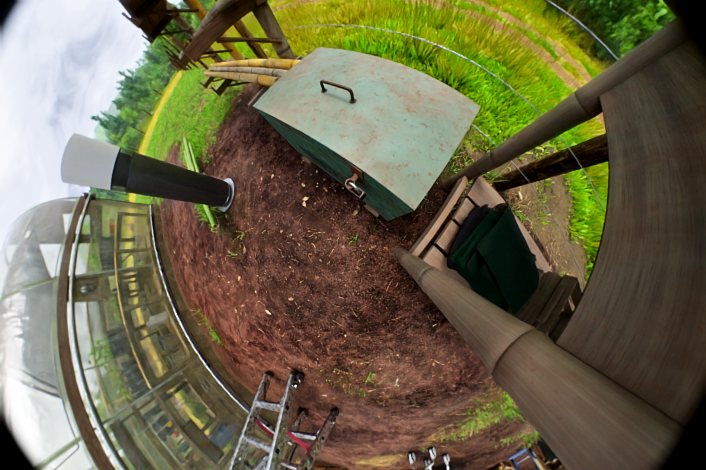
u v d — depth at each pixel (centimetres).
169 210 126.9
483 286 29.7
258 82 45.8
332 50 31.1
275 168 81.5
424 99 24.7
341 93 28.6
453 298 15.0
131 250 66.8
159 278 140.4
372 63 27.8
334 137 28.0
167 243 116.9
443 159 23.6
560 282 18.1
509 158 23.0
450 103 23.4
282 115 31.6
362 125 27.0
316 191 75.1
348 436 58.4
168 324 78.4
